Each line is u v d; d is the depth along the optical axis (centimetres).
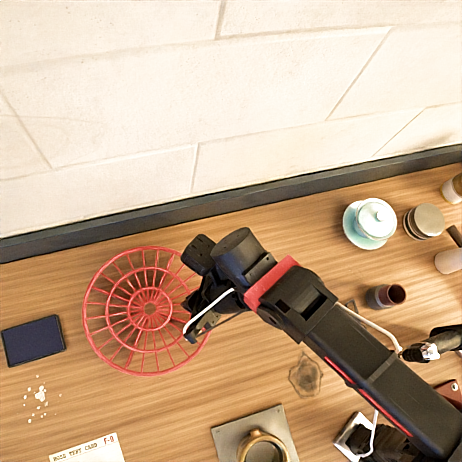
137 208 73.3
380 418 79.0
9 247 67.4
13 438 66.3
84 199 62.0
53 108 37.9
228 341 78.3
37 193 54.9
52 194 56.7
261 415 74.5
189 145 54.8
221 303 54.8
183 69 38.1
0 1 24.9
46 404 69.1
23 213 60.1
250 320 80.3
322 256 87.3
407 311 87.1
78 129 42.7
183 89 41.3
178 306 78.6
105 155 50.2
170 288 79.4
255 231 86.2
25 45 29.3
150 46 33.9
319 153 72.2
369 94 54.4
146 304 77.6
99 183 57.9
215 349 77.4
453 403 74.7
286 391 77.4
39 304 73.9
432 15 40.0
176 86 40.4
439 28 42.7
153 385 73.4
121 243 80.3
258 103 48.6
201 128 50.7
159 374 69.1
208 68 39.0
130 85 38.1
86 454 67.6
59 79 34.2
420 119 69.4
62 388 70.4
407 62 48.4
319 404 77.7
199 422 72.9
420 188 97.6
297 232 87.9
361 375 39.5
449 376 84.3
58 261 76.9
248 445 67.1
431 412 37.6
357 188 94.1
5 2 25.1
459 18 41.7
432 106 65.3
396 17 38.9
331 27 38.0
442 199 97.8
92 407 70.3
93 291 76.5
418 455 40.1
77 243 76.8
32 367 70.5
